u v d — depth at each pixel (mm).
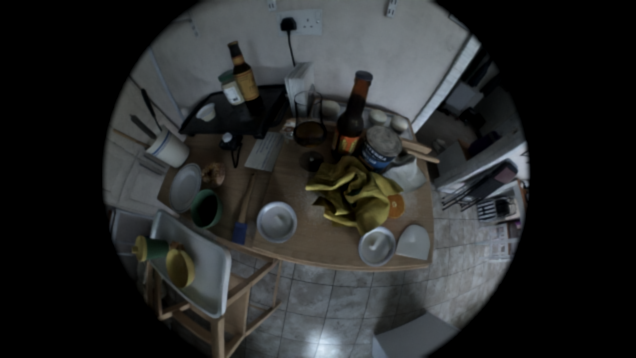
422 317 519
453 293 579
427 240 248
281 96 414
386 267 233
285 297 730
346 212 246
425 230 260
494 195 702
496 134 441
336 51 304
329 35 255
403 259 237
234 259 837
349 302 709
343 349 484
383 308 657
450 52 161
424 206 290
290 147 340
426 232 258
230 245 595
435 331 300
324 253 253
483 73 689
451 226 908
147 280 135
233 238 266
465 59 142
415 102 396
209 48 262
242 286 323
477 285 516
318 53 320
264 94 418
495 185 494
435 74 256
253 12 174
